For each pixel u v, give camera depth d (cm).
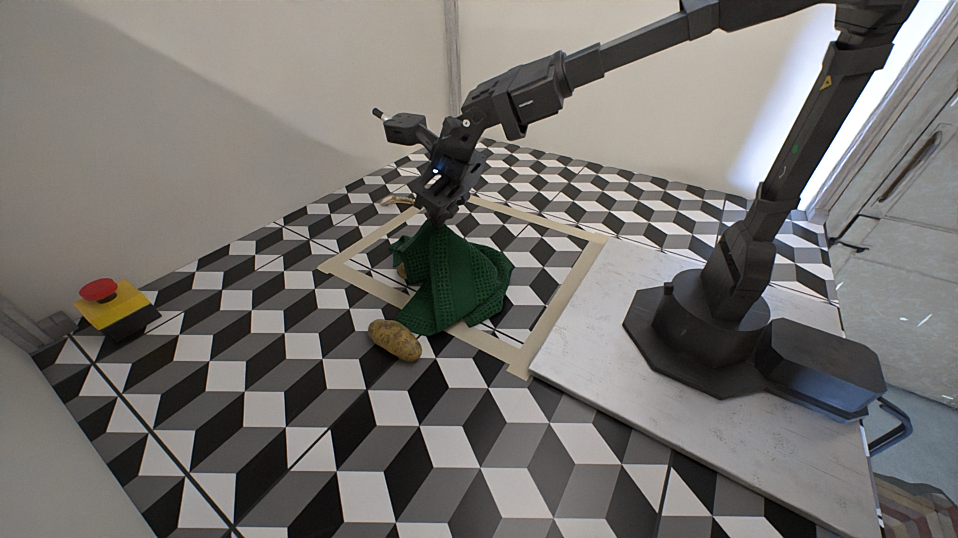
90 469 35.9
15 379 39.7
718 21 29.4
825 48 68.5
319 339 54.6
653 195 90.4
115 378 49.3
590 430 43.8
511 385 48.6
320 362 51.4
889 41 27.4
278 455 41.5
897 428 44.6
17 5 43.0
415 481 39.4
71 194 52.3
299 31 71.1
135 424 44.3
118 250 59.1
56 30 46.1
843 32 30.2
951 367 136.1
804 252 71.9
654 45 31.6
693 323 46.2
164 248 64.5
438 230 57.2
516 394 47.5
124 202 57.7
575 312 57.2
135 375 49.7
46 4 44.8
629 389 46.6
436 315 55.1
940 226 116.3
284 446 42.3
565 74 35.1
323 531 35.8
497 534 35.7
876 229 124.4
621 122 95.7
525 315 58.5
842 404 43.2
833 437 41.8
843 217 126.1
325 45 76.5
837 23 30.4
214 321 57.4
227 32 61.3
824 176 79.1
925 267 123.1
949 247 117.1
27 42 44.6
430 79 107.0
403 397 47.2
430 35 100.9
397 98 98.7
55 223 52.0
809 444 41.2
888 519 113.8
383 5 84.9
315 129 81.3
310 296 61.9
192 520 36.5
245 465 40.6
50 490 26.7
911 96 64.2
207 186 66.9
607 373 48.5
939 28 58.6
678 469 40.4
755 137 81.9
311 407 46.1
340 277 65.7
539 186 94.1
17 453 27.3
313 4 71.5
